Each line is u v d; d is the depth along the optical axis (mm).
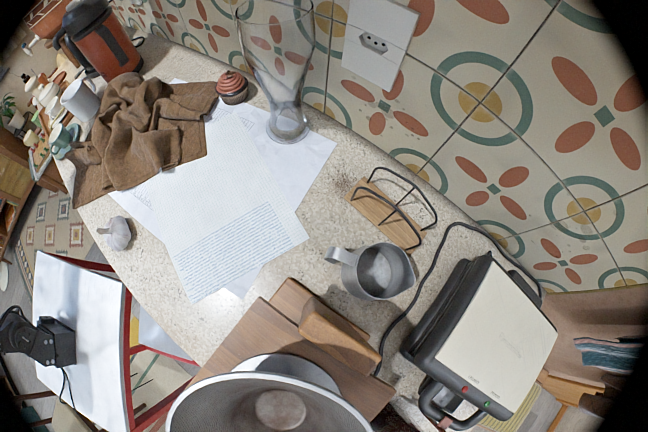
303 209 386
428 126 296
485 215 349
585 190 166
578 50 84
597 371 339
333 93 365
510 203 286
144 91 360
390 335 340
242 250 367
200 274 356
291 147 412
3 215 1041
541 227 265
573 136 143
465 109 231
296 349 174
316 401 132
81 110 398
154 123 395
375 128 375
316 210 386
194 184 392
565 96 125
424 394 253
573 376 507
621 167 108
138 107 366
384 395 164
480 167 283
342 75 317
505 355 239
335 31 252
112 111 376
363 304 352
